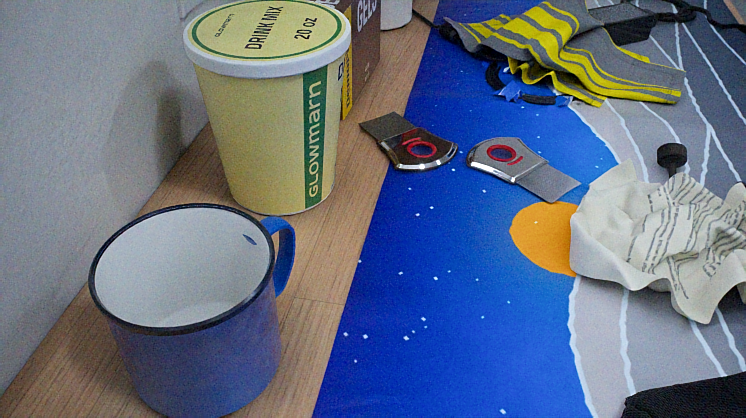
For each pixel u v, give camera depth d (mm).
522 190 488
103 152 414
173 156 514
